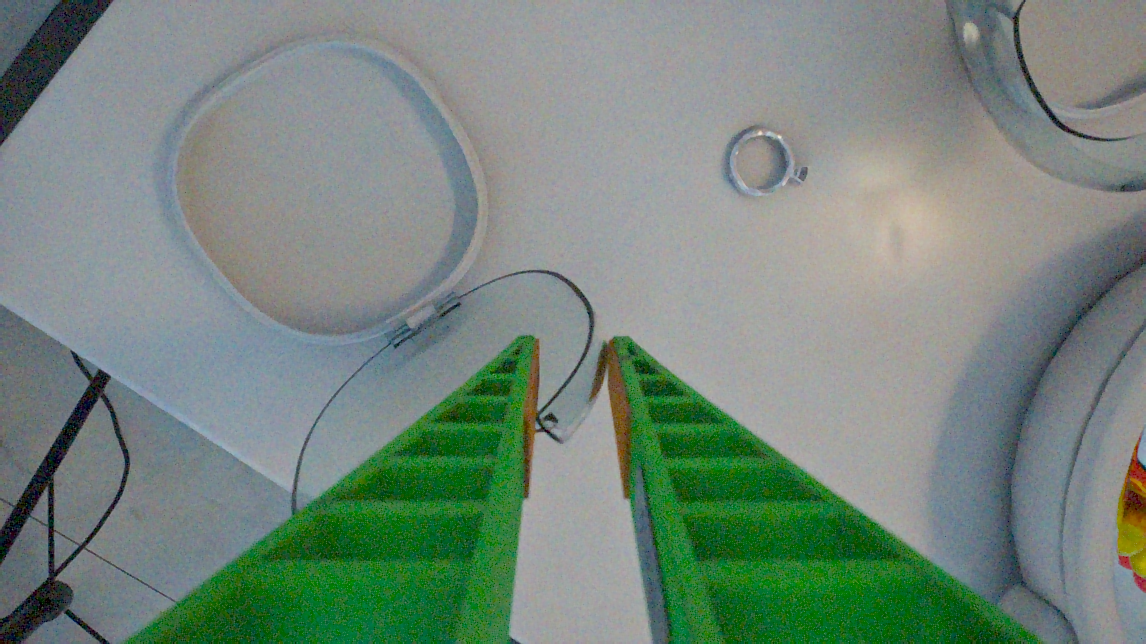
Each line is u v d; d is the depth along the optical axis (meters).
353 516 0.082
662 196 0.226
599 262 0.226
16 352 0.894
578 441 0.234
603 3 0.214
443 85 0.211
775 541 0.084
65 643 0.958
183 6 0.198
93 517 0.938
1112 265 0.254
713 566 0.072
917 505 0.257
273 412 0.218
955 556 0.263
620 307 0.229
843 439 0.249
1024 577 0.255
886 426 0.250
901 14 0.229
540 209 0.221
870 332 0.244
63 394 0.910
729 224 0.231
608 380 0.162
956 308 0.248
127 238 0.204
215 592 0.067
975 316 0.249
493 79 0.213
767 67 0.225
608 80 0.218
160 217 0.205
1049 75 0.237
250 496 0.965
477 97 0.213
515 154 0.217
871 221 0.238
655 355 0.234
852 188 0.235
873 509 0.255
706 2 0.219
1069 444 0.229
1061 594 0.237
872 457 0.251
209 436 0.217
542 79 0.215
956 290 0.247
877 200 0.237
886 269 0.241
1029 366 0.255
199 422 0.215
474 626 0.062
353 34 0.205
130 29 0.196
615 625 0.246
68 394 0.911
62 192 0.200
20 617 0.727
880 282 0.242
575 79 0.216
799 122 0.229
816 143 0.231
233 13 0.200
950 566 0.263
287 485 0.222
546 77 0.215
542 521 0.237
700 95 0.223
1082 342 0.239
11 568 0.933
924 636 0.072
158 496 0.947
